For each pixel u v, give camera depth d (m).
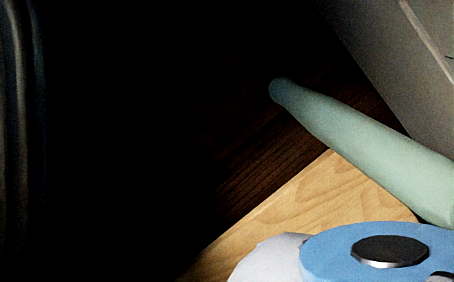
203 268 0.817
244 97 0.983
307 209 0.808
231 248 0.813
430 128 0.868
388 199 0.815
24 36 0.760
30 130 0.824
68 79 0.949
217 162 1.009
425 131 0.900
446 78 0.660
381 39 0.774
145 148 0.991
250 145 1.006
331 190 0.804
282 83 0.933
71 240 1.022
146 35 0.942
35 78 0.808
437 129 0.843
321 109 0.761
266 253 0.090
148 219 1.025
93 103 0.963
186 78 0.966
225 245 0.811
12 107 0.769
